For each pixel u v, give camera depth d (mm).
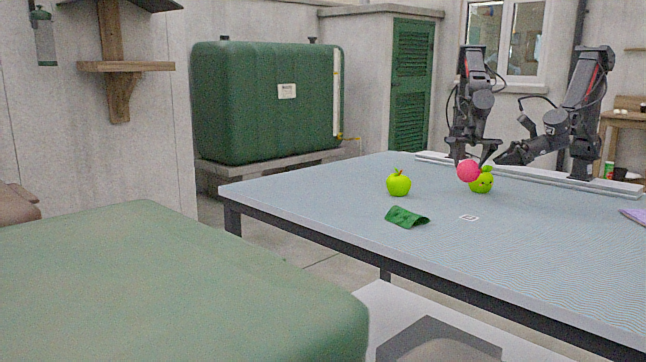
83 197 2157
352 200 1380
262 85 3929
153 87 2298
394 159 1954
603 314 766
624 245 1054
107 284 519
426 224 1182
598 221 1211
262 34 4721
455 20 5167
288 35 4963
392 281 2748
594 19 4225
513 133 4937
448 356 408
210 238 670
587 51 1365
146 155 2337
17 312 461
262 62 3885
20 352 398
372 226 1166
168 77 2343
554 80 4557
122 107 2132
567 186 1525
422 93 5339
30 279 529
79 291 503
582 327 770
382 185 1548
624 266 946
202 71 3923
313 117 4443
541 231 1138
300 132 4343
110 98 2142
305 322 466
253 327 450
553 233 1125
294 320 467
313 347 452
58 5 1916
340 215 1247
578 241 1076
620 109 4185
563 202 1372
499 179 1634
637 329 724
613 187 1429
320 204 1341
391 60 4800
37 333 426
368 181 1598
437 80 5458
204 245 633
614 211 1293
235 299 488
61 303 478
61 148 2052
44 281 525
